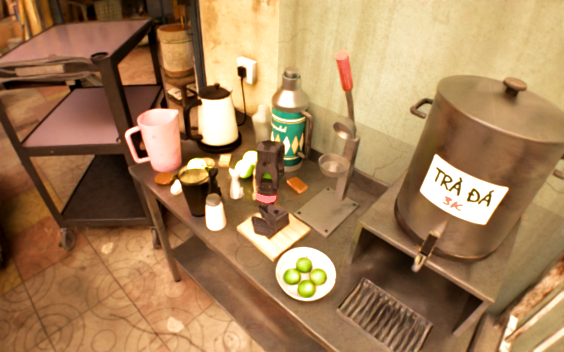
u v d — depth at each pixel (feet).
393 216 2.347
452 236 1.918
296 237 2.826
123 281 5.025
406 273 2.639
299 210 3.122
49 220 5.915
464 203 1.754
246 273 2.568
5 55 3.721
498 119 1.475
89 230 5.805
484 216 1.745
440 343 2.163
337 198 3.264
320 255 2.656
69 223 5.165
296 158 3.571
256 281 2.514
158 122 3.499
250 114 4.459
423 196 1.971
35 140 4.313
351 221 3.086
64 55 3.415
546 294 2.477
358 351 2.113
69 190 6.631
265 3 3.350
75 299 4.683
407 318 2.302
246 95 4.321
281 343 3.741
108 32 4.450
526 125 1.439
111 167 6.344
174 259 4.654
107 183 5.952
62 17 10.840
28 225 5.766
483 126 1.483
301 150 3.570
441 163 1.774
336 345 2.143
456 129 1.626
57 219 5.063
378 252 2.804
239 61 3.943
